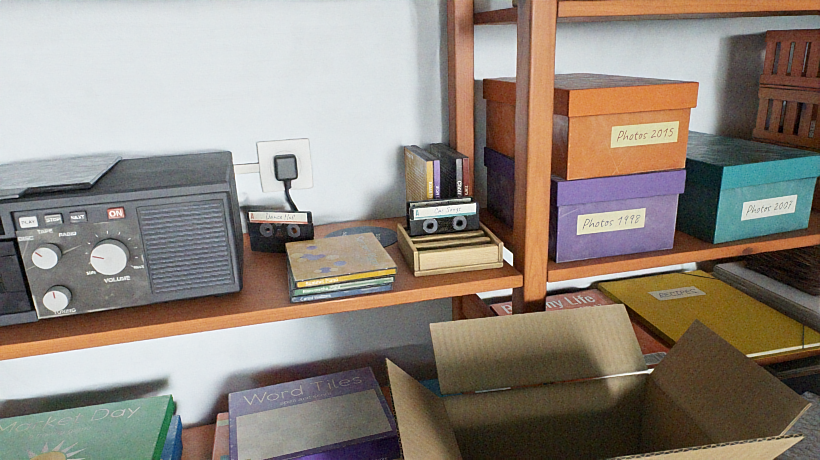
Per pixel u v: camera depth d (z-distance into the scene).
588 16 0.682
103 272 0.648
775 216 0.866
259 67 0.917
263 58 0.915
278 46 0.915
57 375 0.980
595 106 0.732
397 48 0.962
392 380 0.587
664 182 0.791
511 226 0.937
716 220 0.832
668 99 0.759
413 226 0.825
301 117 0.956
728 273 1.165
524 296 0.772
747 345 0.928
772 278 1.126
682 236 0.880
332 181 1.000
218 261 0.697
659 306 1.070
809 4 0.750
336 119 0.971
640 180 0.781
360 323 1.093
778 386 0.544
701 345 0.642
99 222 0.650
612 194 0.777
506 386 0.663
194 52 0.888
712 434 0.574
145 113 0.896
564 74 0.990
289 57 0.924
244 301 0.712
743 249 0.842
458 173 0.877
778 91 1.017
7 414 0.979
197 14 0.874
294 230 0.975
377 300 0.720
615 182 0.773
